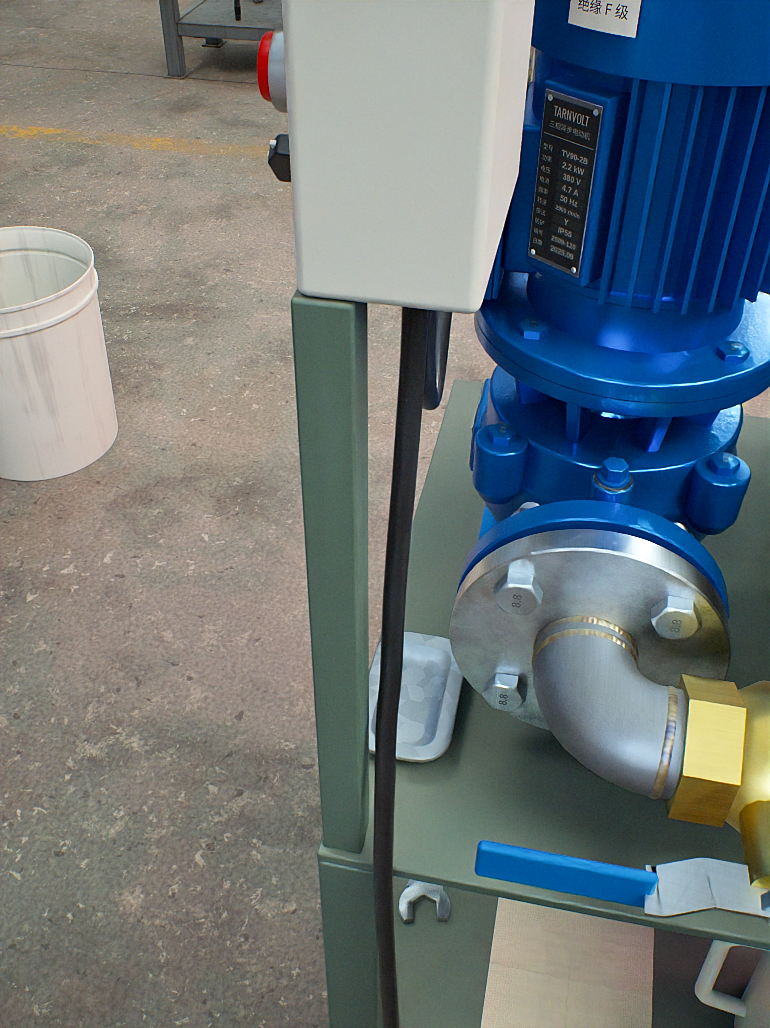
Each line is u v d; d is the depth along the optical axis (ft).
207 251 8.002
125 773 4.287
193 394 6.466
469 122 1.037
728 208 1.665
